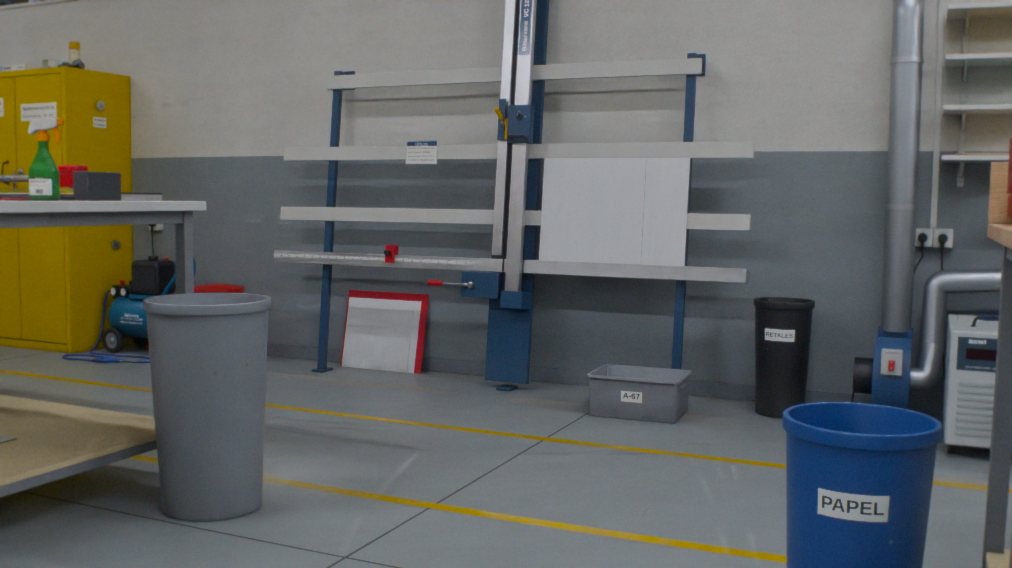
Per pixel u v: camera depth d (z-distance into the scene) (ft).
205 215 18.596
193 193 18.676
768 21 14.076
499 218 15.167
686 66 14.163
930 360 12.671
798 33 13.918
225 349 8.682
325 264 16.682
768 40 14.098
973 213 13.162
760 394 13.586
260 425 9.144
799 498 6.017
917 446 5.667
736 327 14.625
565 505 9.490
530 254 15.149
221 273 18.545
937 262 13.401
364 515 9.104
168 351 8.641
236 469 8.893
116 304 18.236
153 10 18.747
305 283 17.763
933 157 13.268
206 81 18.341
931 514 9.252
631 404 13.236
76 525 8.639
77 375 15.915
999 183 6.556
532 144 15.118
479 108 16.068
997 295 13.117
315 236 17.593
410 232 16.783
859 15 13.558
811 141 13.967
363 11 16.823
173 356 8.630
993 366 11.046
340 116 16.743
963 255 13.256
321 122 17.351
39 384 15.092
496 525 8.878
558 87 15.478
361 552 8.141
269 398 14.357
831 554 5.848
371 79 16.338
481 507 9.397
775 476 10.556
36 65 20.173
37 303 18.370
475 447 11.686
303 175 17.597
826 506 5.835
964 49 13.005
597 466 10.907
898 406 12.419
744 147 13.793
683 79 14.654
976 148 13.081
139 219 9.353
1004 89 12.877
